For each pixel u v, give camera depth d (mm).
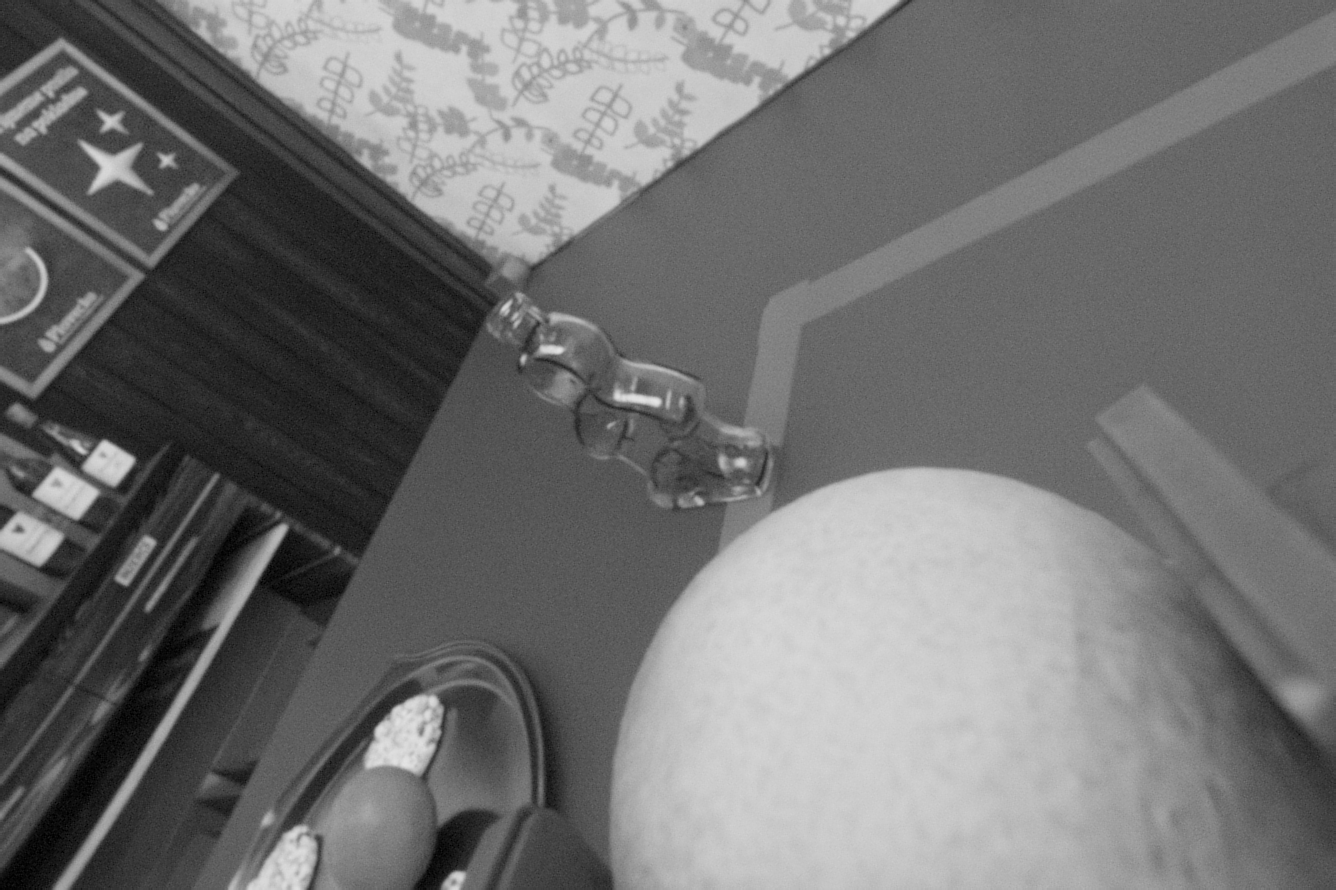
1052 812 64
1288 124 393
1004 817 64
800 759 71
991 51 633
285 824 653
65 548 1789
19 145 2453
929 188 578
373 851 476
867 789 68
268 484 2536
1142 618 75
